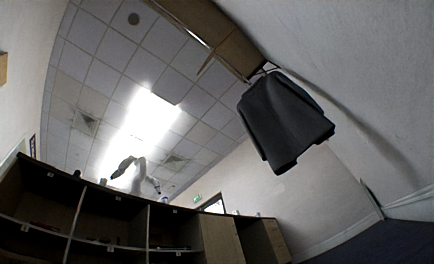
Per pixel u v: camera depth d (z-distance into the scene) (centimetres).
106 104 260.2
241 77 147.4
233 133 383.8
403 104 25.1
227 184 382.1
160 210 132.6
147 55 227.5
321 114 70.1
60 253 72.4
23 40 98.4
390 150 44.7
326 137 69.4
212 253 123.8
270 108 104.6
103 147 321.0
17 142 164.9
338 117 84.2
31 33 105.3
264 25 69.0
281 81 101.8
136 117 290.8
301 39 51.0
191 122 335.5
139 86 257.6
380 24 17.5
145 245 94.9
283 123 89.3
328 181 217.3
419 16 10.0
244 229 233.1
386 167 57.5
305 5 32.0
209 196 408.4
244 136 398.9
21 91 136.7
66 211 98.1
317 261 119.5
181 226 160.4
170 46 227.8
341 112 73.3
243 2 61.6
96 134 294.5
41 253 61.2
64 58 183.7
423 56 13.3
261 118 106.8
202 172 459.8
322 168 234.4
